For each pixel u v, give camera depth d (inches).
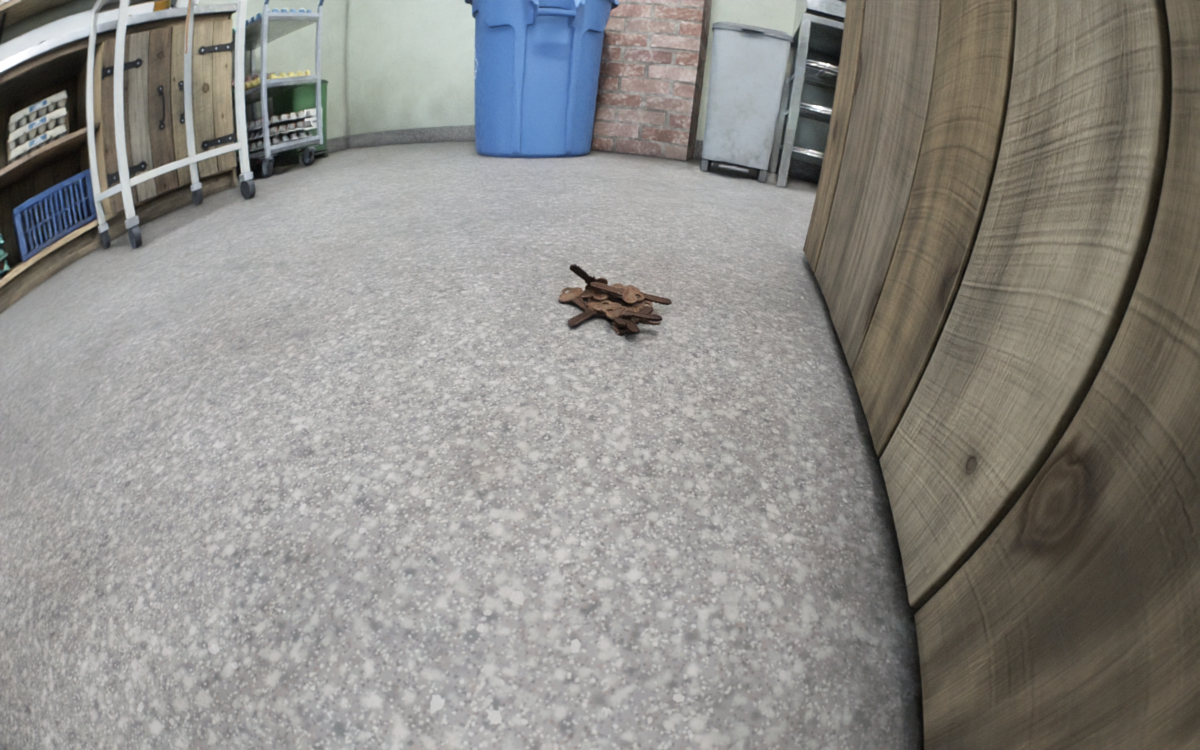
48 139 16.86
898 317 10.13
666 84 65.33
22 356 10.73
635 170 53.53
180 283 18.43
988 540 4.90
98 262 25.91
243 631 5.48
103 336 13.13
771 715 5.57
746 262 23.71
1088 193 3.11
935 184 8.20
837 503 9.46
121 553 5.62
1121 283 2.69
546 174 45.44
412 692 5.48
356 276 18.53
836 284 17.07
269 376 11.69
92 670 3.22
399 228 25.38
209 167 47.66
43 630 2.92
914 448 8.12
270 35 50.33
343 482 8.79
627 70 65.40
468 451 10.05
